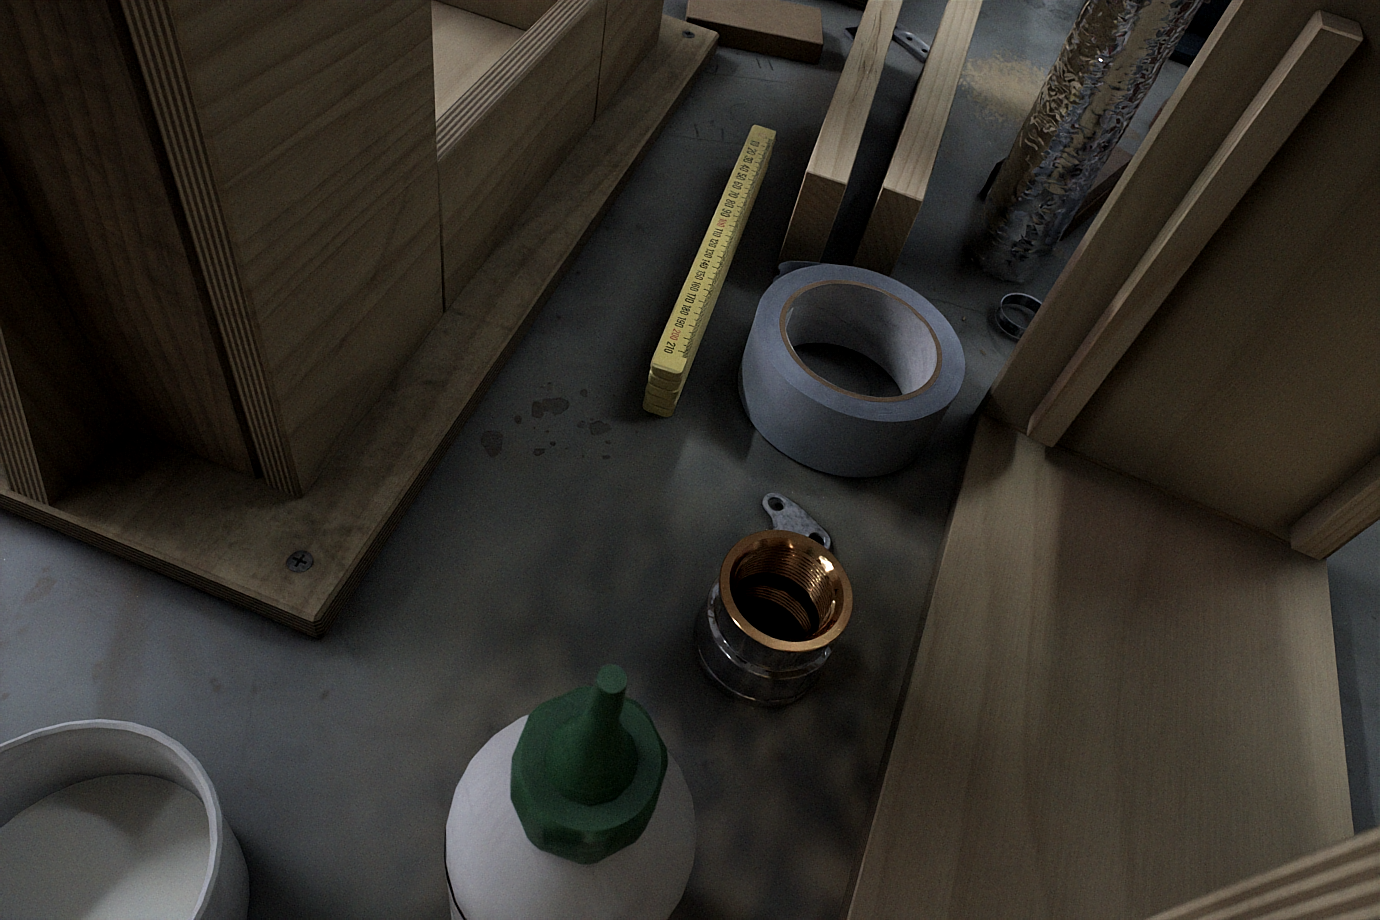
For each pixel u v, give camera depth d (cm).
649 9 62.2
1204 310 40.3
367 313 38.1
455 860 21.8
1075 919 33.2
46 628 35.0
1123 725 38.6
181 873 28.2
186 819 29.2
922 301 49.3
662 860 21.7
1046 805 35.8
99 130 26.3
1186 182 36.9
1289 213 36.2
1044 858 34.5
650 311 51.8
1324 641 43.3
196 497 37.6
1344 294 37.4
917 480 47.3
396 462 40.4
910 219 51.2
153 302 31.6
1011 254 57.8
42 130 27.1
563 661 37.8
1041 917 33.1
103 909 27.3
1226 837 36.2
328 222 32.6
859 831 35.4
